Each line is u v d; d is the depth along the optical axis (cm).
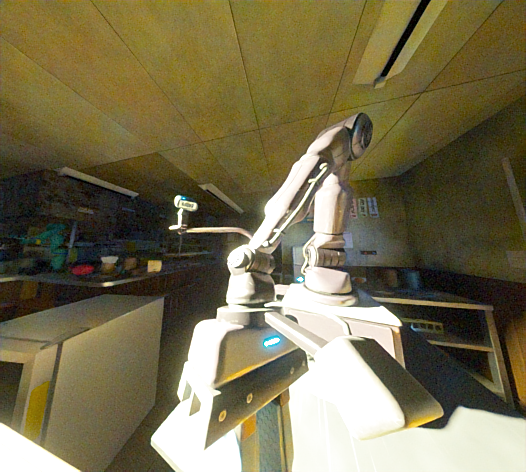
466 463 14.3
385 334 21.0
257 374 8.2
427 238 114.0
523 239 67.9
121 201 181.6
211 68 55.8
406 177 131.4
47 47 49.8
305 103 69.5
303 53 51.6
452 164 95.3
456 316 96.2
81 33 46.6
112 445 54.7
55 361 42.0
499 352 73.5
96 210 157.5
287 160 114.5
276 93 64.9
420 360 27.3
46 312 62.5
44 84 61.0
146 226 213.4
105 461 52.4
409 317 101.0
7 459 16.0
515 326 71.3
